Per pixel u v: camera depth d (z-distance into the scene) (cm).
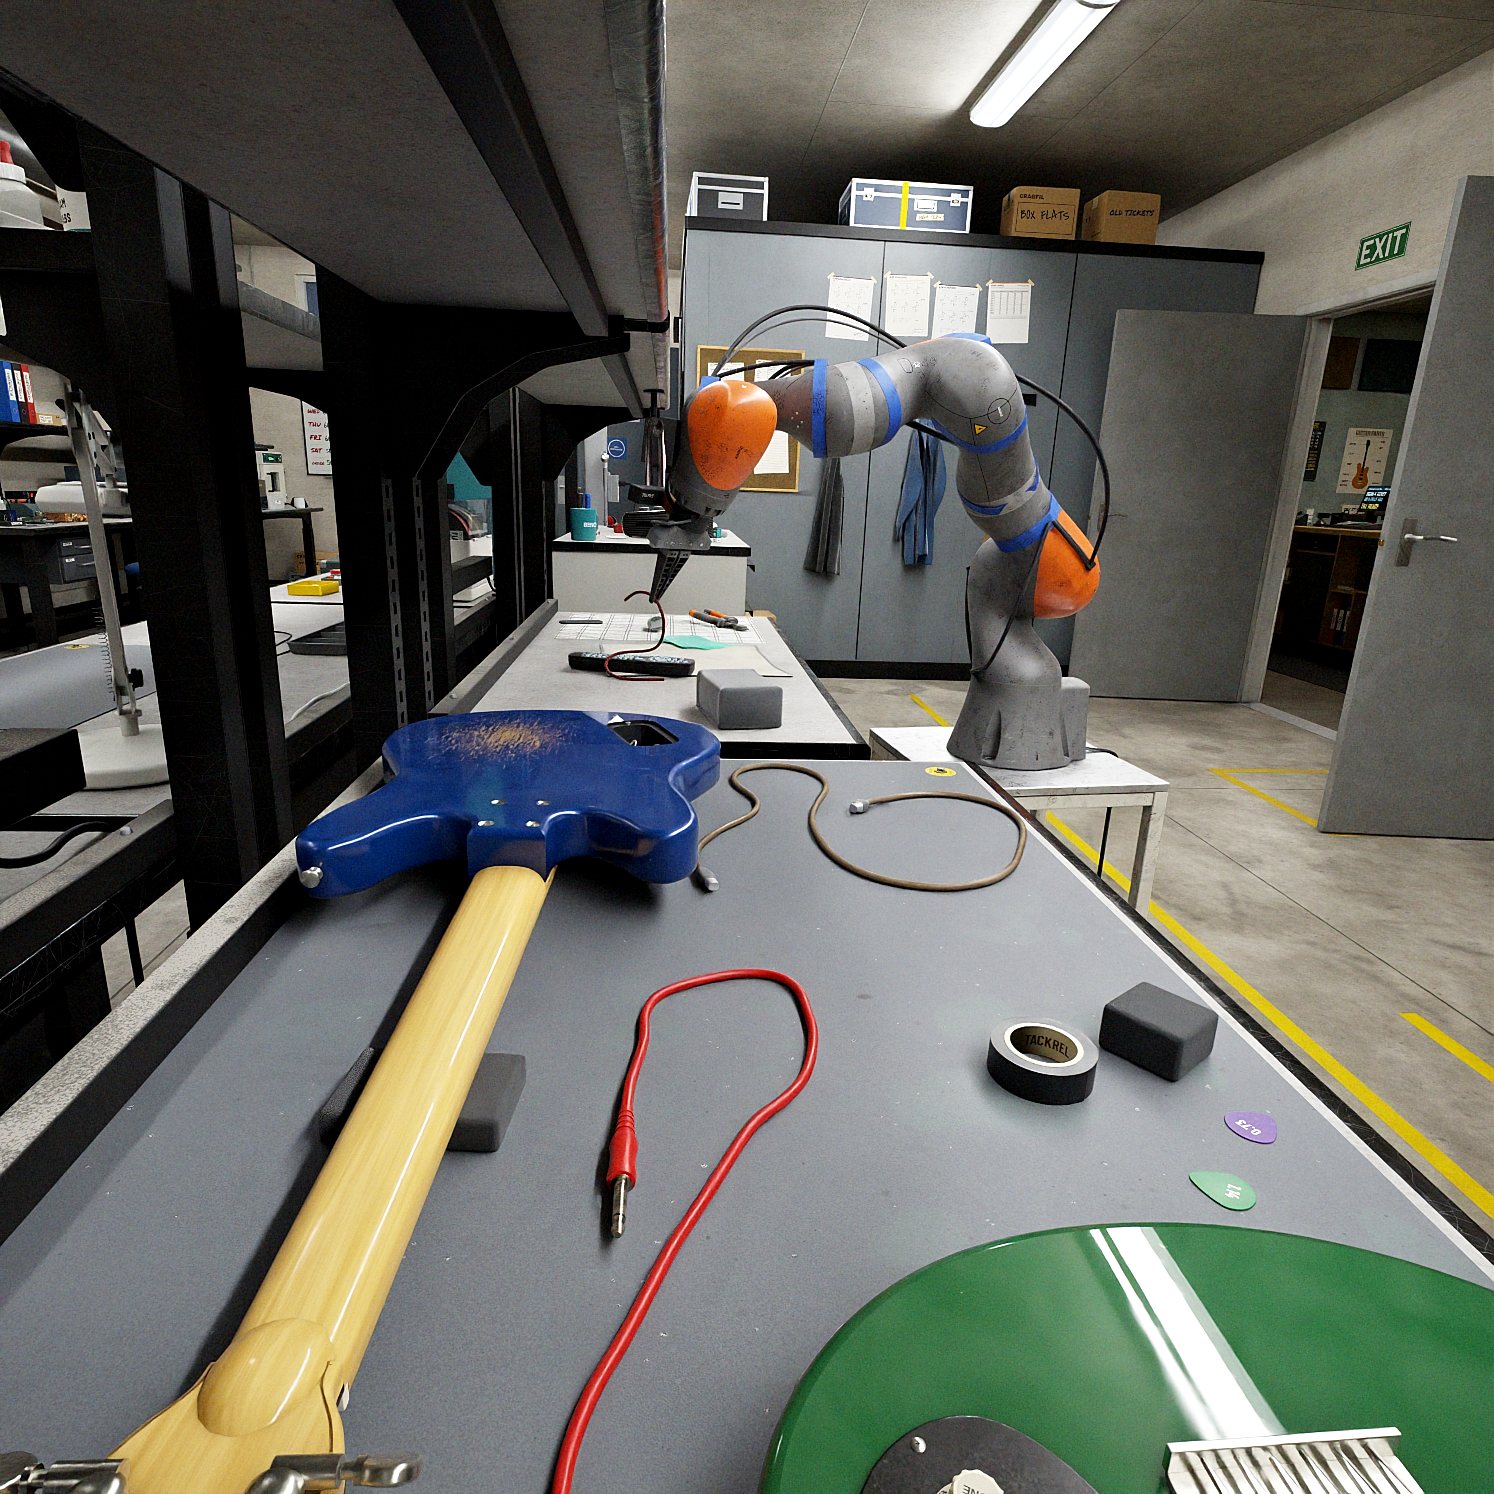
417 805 72.6
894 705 499.5
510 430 220.8
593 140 48.0
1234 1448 27.6
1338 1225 43.7
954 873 82.4
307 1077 51.5
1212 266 517.7
